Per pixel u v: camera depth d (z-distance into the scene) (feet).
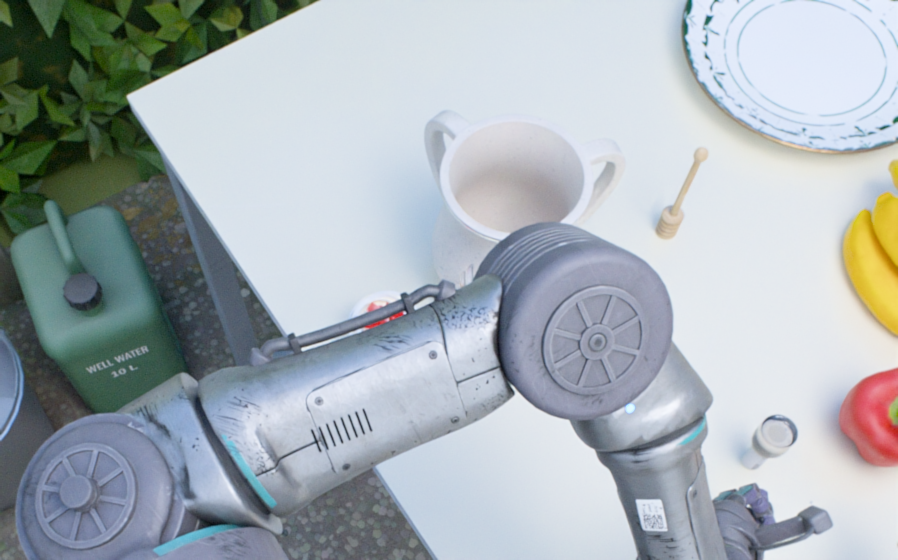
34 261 4.781
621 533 2.540
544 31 3.106
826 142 2.867
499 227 2.805
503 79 3.043
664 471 1.605
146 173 5.966
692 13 3.018
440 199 2.896
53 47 5.248
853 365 2.694
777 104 2.972
